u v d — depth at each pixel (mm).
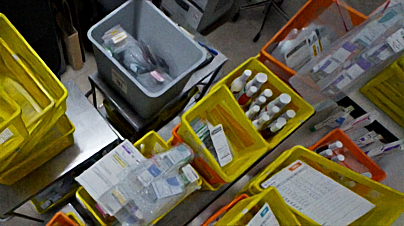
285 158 628
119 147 574
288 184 582
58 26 1386
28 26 747
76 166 690
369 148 723
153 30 708
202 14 1430
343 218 511
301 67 601
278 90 628
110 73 706
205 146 536
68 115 717
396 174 605
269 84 638
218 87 492
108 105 990
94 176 539
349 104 736
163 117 921
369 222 500
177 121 708
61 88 510
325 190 549
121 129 1009
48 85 573
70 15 1315
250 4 1715
